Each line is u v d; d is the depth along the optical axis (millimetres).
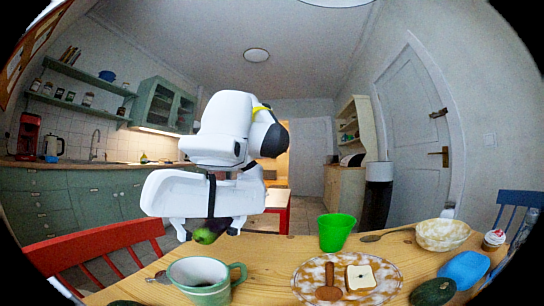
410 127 925
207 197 186
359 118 1546
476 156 327
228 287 97
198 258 138
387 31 777
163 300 60
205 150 161
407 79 835
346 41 1336
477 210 231
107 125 1073
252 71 2240
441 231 173
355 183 1457
